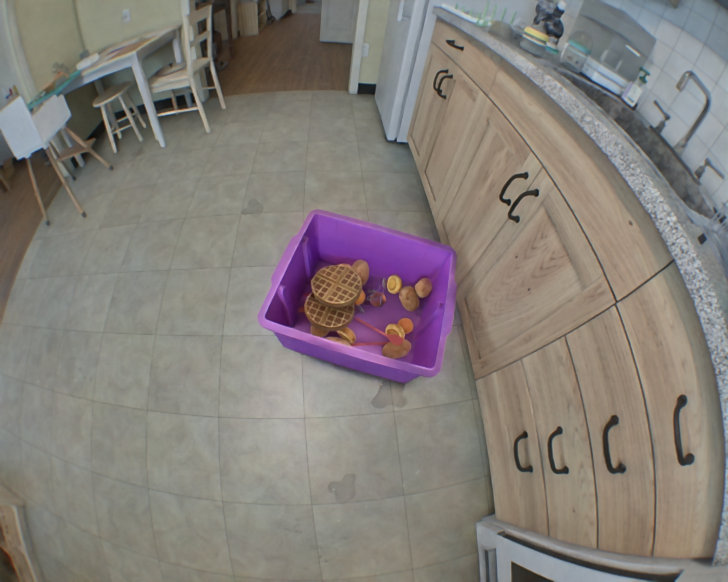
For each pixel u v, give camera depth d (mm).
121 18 954
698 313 211
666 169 487
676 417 213
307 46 2741
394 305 1140
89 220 1169
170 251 1142
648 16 368
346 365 971
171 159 1462
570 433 468
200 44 1598
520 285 696
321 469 813
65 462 574
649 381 302
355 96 2026
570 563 289
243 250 1191
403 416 935
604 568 219
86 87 1218
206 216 1263
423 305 1151
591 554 280
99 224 1164
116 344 892
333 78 2199
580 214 468
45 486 461
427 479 827
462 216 1007
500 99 669
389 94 1520
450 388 1002
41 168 1379
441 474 839
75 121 1233
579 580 239
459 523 744
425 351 897
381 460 850
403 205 1433
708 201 378
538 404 590
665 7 267
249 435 835
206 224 1239
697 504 124
